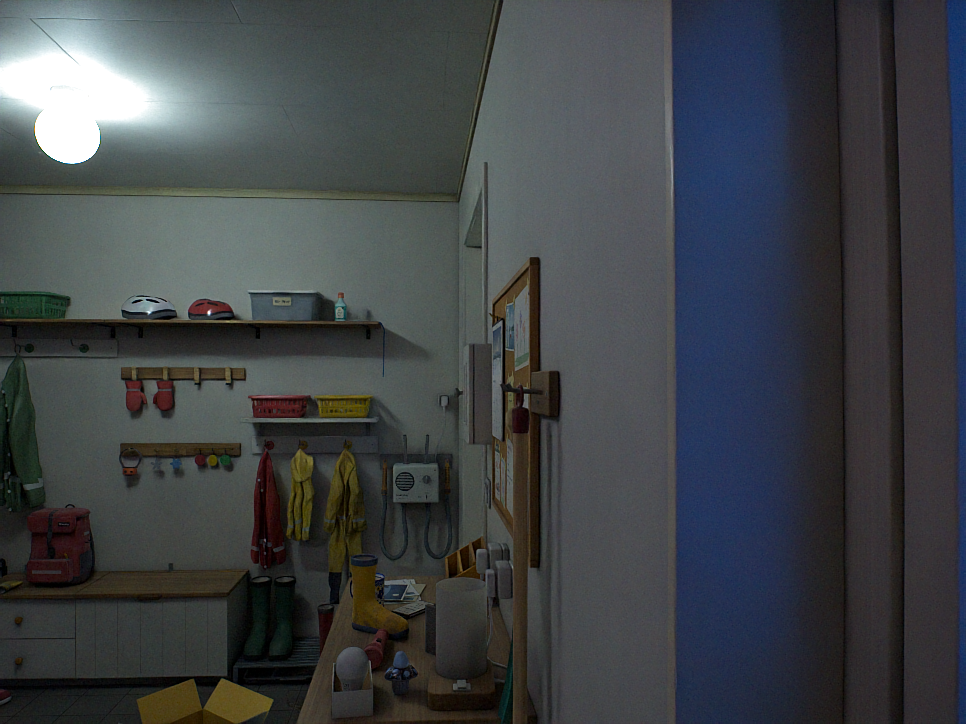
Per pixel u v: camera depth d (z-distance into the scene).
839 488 0.551
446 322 3.792
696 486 0.540
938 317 0.462
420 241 3.790
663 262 0.601
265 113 2.656
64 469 3.582
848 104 0.547
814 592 0.547
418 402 3.766
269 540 3.558
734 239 0.548
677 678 0.535
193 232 3.676
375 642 1.452
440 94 2.487
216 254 3.684
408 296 3.776
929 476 0.470
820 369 0.552
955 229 0.449
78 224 3.620
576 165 0.939
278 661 3.323
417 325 3.777
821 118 0.558
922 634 0.474
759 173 0.552
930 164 0.469
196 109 2.610
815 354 0.552
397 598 1.864
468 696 1.238
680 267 0.543
